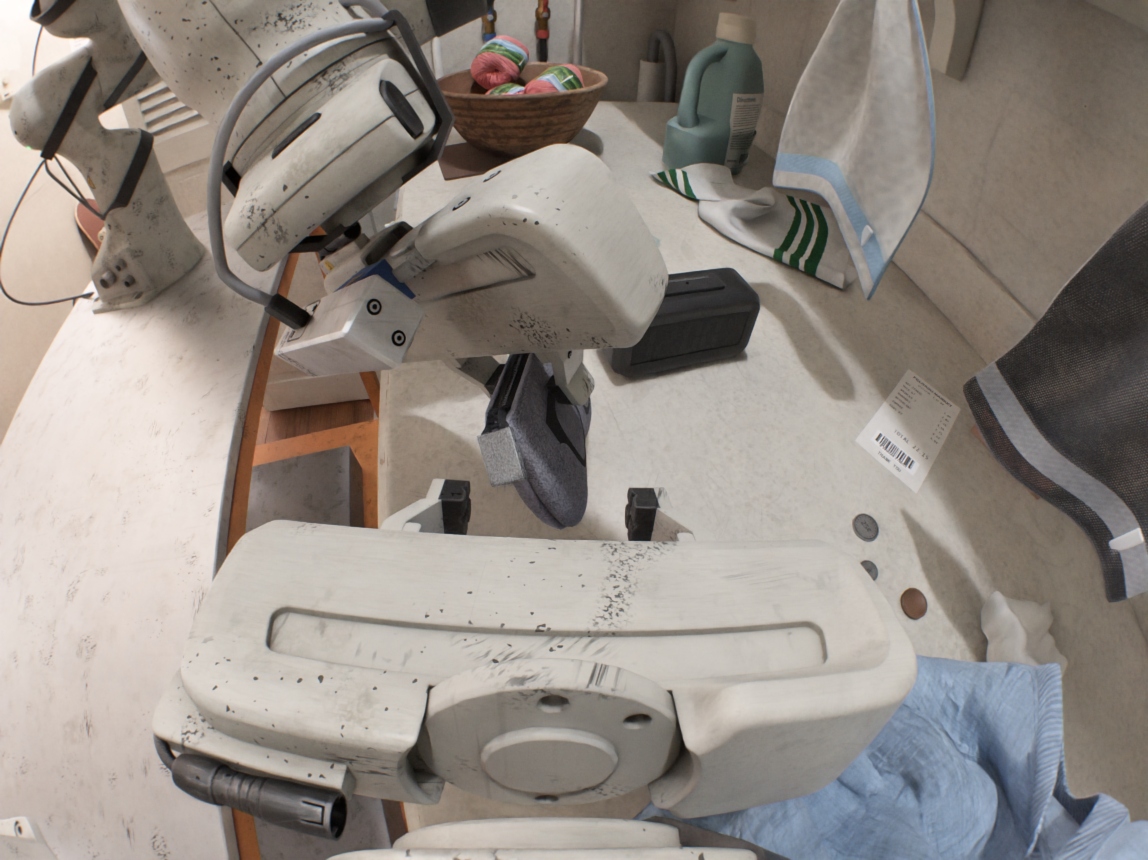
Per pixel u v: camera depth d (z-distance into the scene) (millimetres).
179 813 193
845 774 201
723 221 568
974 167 411
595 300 165
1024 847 122
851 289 528
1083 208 285
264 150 136
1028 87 289
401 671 101
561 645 113
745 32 527
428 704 91
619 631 116
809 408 406
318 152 109
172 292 533
